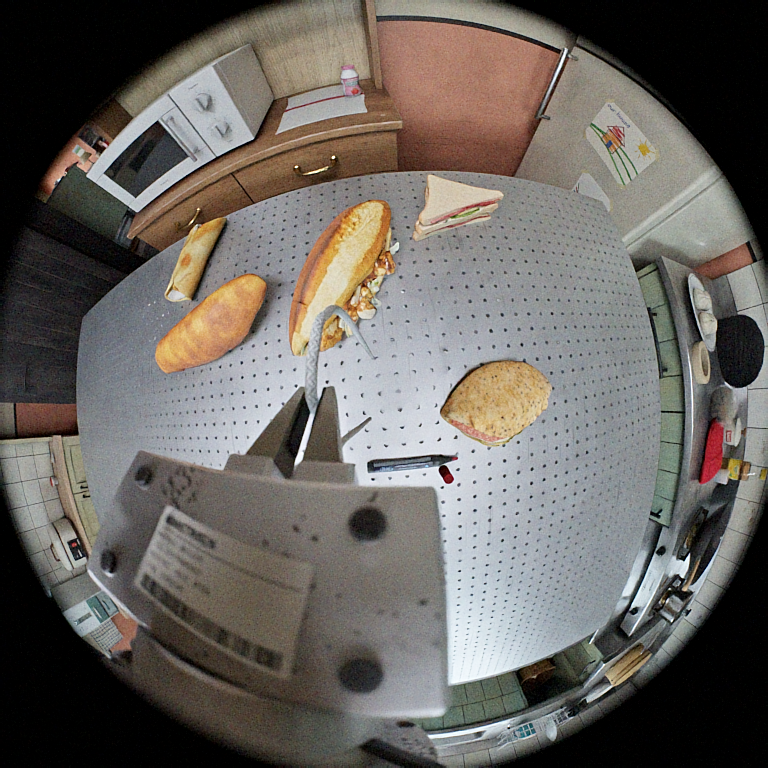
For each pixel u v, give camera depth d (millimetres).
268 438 78
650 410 316
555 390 336
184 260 331
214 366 370
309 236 372
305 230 374
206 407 367
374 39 150
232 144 305
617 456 319
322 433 80
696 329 264
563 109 272
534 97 332
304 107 333
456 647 311
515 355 343
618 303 334
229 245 384
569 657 423
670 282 280
